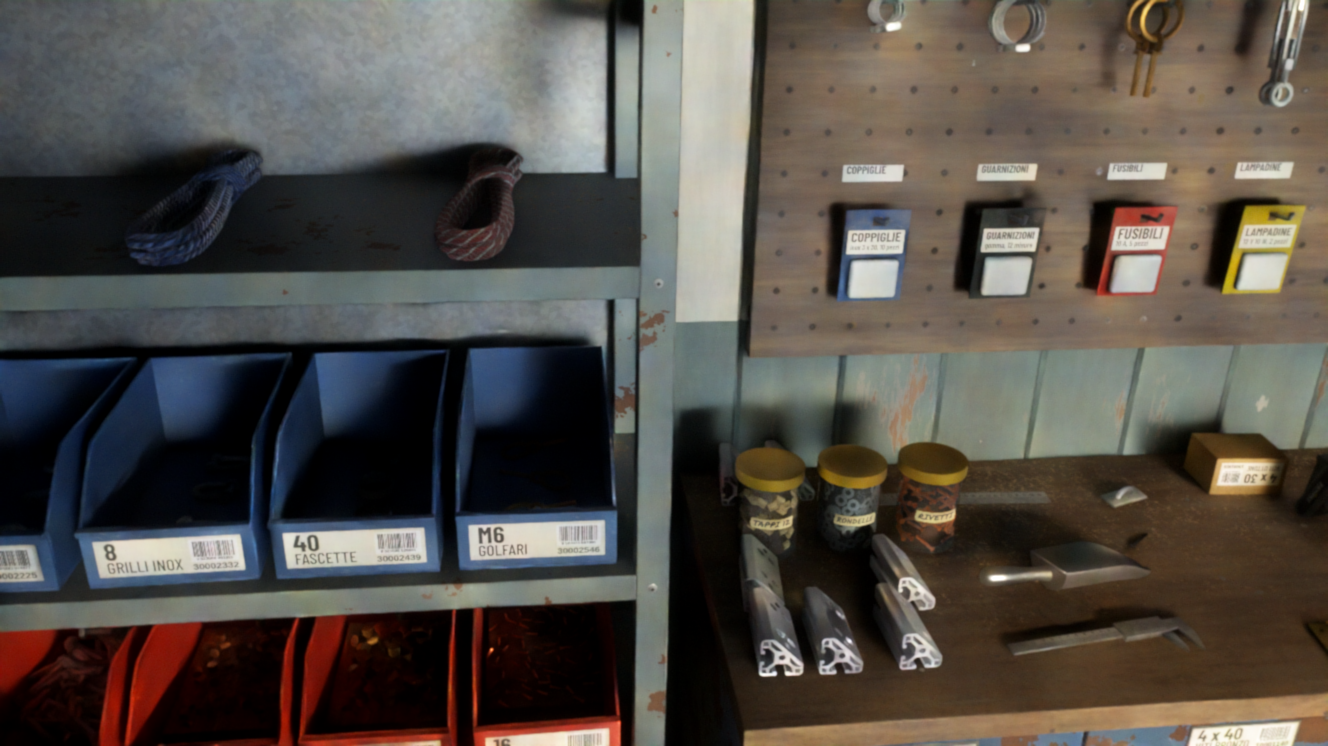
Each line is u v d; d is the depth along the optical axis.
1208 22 1.330
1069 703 1.120
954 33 1.301
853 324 1.441
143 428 1.294
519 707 1.347
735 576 1.309
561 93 1.302
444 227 1.030
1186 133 1.384
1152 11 1.317
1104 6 1.308
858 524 1.330
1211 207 1.430
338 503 1.279
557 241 1.092
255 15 1.230
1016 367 1.531
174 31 1.227
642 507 1.133
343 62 1.260
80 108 1.249
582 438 1.437
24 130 1.252
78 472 1.169
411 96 1.284
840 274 1.371
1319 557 1.373
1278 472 1.497
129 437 1.246
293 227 1.115
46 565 1.109
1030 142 1.366
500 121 1.307
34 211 1.146
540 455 1.393
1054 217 1.411
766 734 1.079
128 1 1.209
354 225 1.125
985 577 1.264
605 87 1.305
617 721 1.270
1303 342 1.529
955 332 1.462
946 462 1.340
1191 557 1.367
